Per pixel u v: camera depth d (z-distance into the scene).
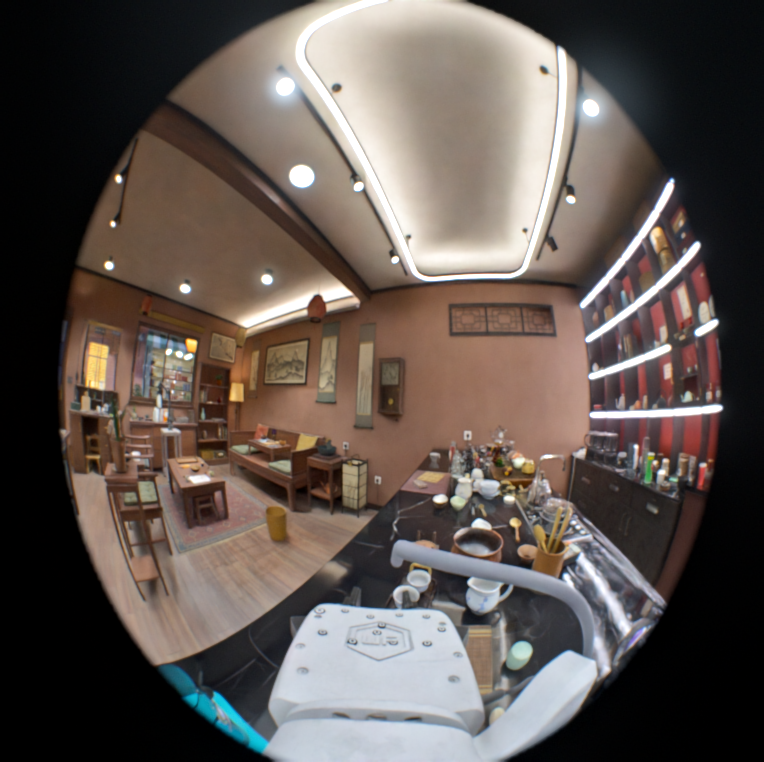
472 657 0.196
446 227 1.700
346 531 2.113
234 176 0.816
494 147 0.805
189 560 0.837
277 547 1.562
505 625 0.249
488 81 0.355
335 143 0.900
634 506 0.582
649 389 0.710
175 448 2.106
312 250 1.884
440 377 2.570
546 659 0.117
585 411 1.828
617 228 0.770
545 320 2.114
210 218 1.180
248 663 0.123
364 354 2.959
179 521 1.181
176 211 0.838
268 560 1.340
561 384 1.994
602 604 0.138
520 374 2.212
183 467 1.577
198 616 0.448
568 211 1.013
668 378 0.501
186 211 0.925
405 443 2.660
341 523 2.277
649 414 0.697
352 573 0.470
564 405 1.960
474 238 1.772
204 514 1.555
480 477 1.100
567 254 1.504
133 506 0.507
